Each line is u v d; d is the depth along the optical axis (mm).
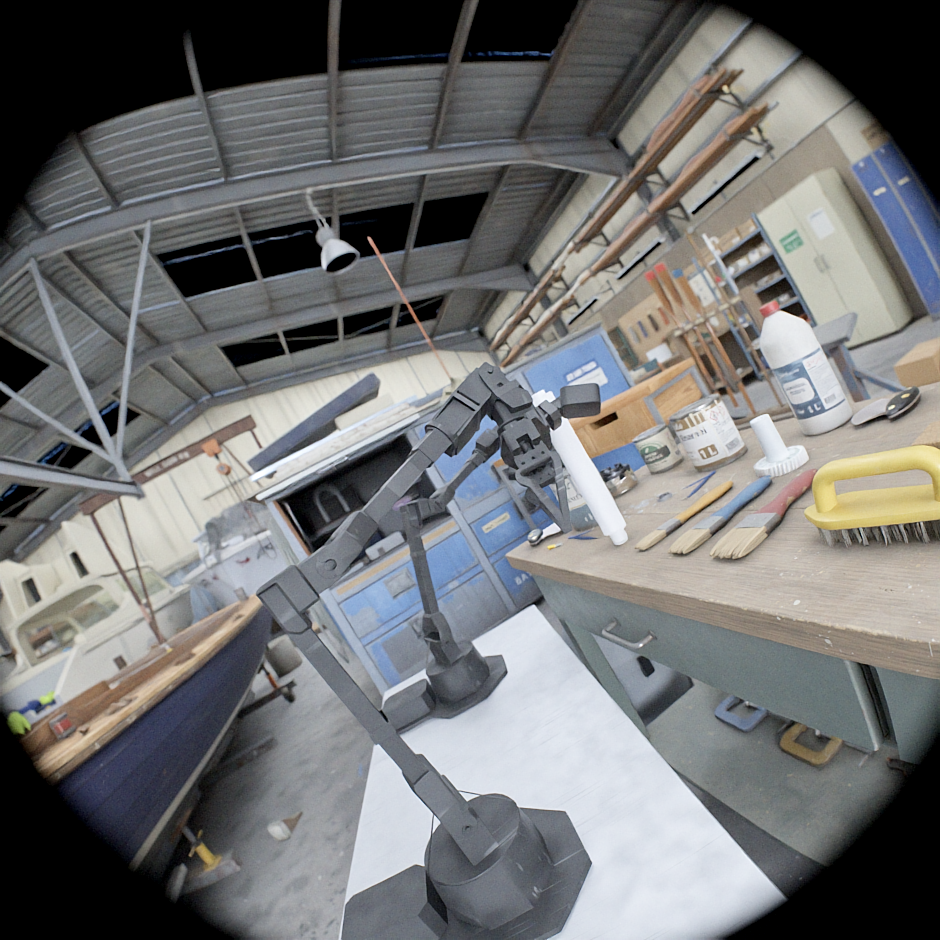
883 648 305
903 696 317
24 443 7621
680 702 1190
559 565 861
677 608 551
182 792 1478
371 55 4368
